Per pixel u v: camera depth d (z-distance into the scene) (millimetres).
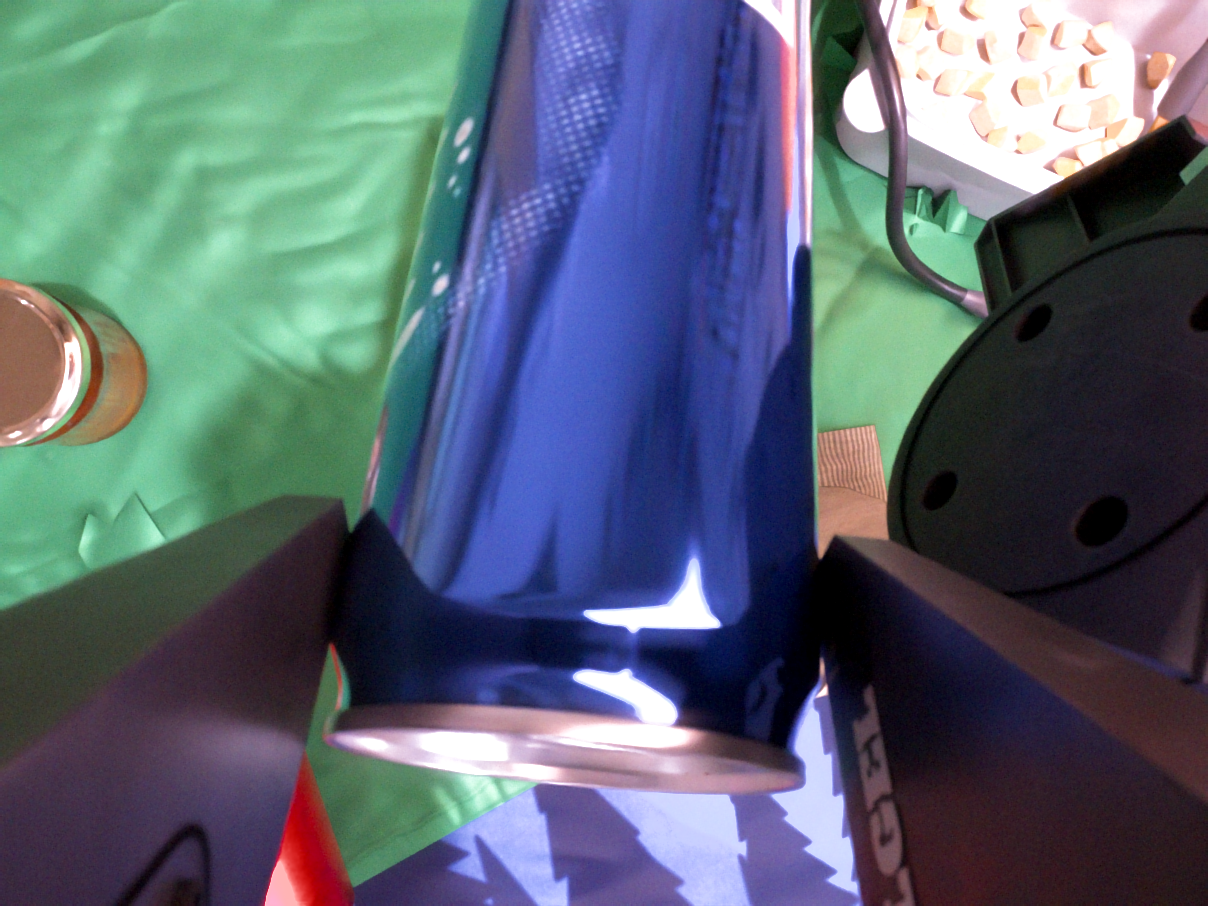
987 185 374
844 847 409
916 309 407
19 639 51
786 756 85
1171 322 103
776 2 122
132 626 54
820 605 103
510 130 106
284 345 363
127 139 351
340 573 98
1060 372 115
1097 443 103
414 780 375
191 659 57
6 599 348
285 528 81
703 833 397
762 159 108
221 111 357
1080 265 123
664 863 395
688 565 81
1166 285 107
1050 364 118
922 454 132
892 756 80
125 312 353
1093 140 414
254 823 73
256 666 70
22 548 349
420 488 88
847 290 402
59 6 347
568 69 107
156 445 356
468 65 121
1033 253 252
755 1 118
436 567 82
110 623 54
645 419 86
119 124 351
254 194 360
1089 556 96
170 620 55
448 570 81
